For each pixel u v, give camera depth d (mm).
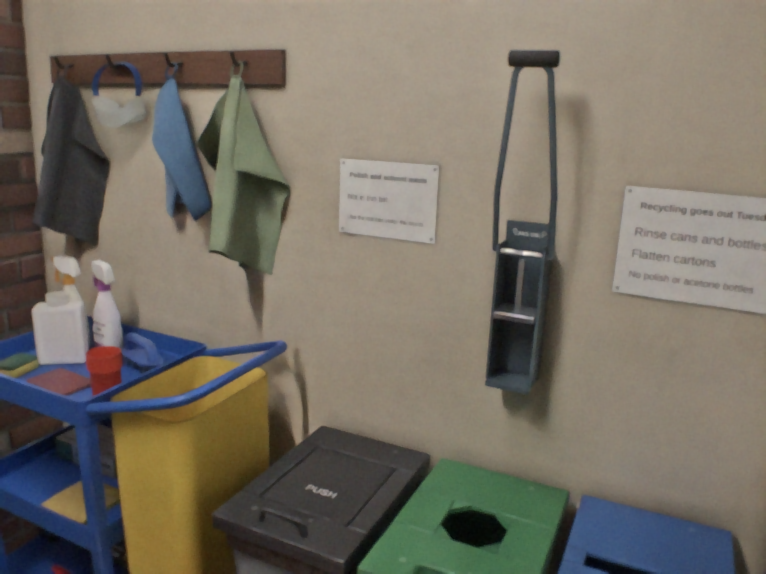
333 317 1553
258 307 1647
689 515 1283
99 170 1769
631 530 1226
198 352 1665
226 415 1415
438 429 1496
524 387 1294
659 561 1137
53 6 1727
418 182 1373
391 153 1389
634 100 1156
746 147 1094
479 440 1456
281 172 1499
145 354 1660
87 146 1694
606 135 1191
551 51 1091
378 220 1435
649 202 1181
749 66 1063
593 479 1357
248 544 1219
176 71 1526
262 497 1302
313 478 1376
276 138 1508
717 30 1072
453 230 1368
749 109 1078
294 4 1408
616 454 1322
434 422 1497
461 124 1307
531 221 1291
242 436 1484
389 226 1427
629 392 1282
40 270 1969
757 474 1207
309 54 1420
